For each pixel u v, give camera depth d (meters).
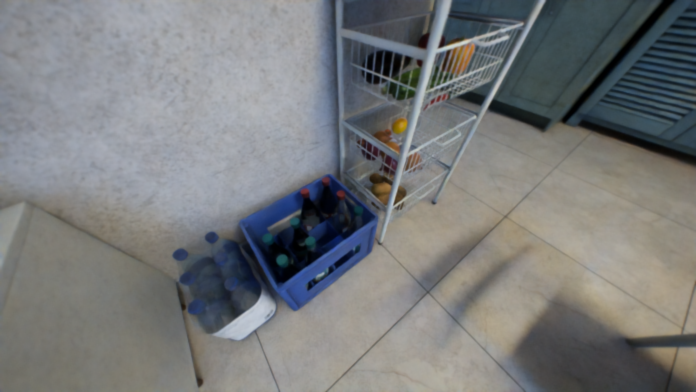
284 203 0.782
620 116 1.299
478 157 1.308
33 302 0.320
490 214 1.022
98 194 0.465
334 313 0.755
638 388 0.606
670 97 1.141
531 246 0.905
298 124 0.663
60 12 0.304
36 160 0.379
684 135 1.154
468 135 0.761
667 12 1.034
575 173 1.192
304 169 0.804
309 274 0.634
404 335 0.706
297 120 0.652
